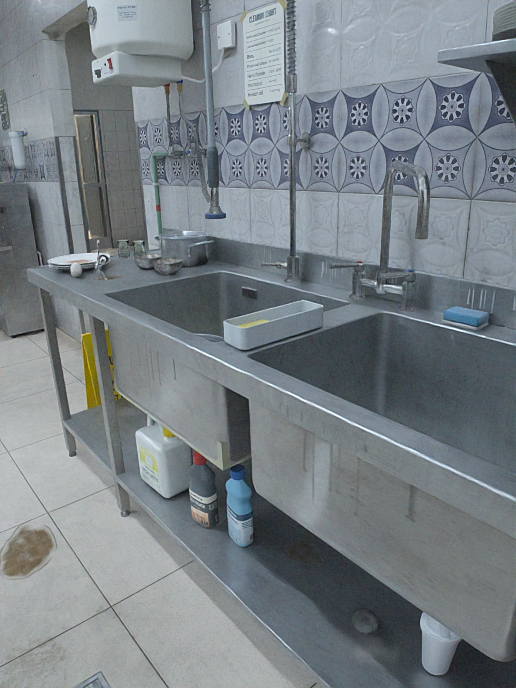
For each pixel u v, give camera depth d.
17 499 2.074
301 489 1.053
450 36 1.189
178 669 1.352
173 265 1.869
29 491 2.126
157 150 2.354
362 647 1.188
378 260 1.529
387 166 1.422
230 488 1.487
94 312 1.572
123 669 1.352
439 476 0.693
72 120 3.372
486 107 1.169
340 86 1.476
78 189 3.521
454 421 1.304
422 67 1.266
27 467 2.298
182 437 1.442
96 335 1.696
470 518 0.740
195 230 2.266
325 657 1.166
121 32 1.682
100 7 1.679
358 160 1.494
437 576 0.817
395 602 1.311
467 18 1.147
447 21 1.185
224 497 1.754
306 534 1.569
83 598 1.587
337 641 1.206
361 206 1.528
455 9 1.162
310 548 1.510
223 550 1.512
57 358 2.209
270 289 1.756
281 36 1.591
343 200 1.576
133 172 8.064
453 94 1.222
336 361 1.319
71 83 7.106
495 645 0.758
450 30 1.185
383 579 0.925
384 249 1.408
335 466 0.951
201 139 2.068
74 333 3.963
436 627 1.074
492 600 0.742
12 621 1.500
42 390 3.090
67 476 2.228
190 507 1.706
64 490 2.131
